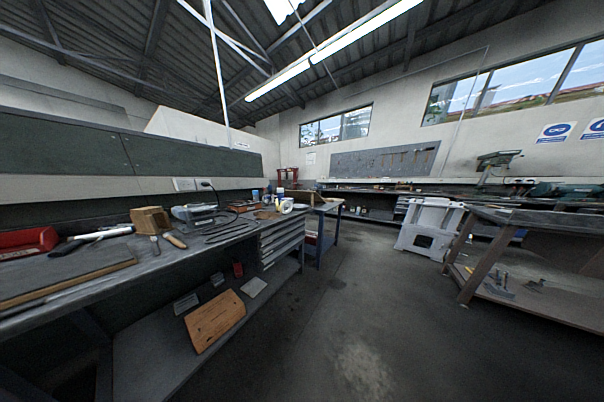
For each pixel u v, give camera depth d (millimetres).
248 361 654
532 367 628
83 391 564
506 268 1323
